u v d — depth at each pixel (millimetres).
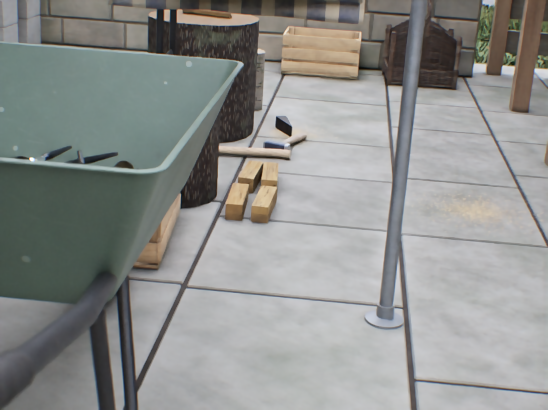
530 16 4175
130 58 1909
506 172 3335
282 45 5100
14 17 4680
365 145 3576
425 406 1768
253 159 3286
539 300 2274
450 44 4651
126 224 1207
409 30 1891
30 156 1914
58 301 1312
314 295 2216
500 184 3189
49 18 5172
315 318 2098
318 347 1966
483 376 1892
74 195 1180
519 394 1834
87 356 1866
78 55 1915
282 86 4523
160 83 1903
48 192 1181
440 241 2621
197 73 1899
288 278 2302
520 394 1834
